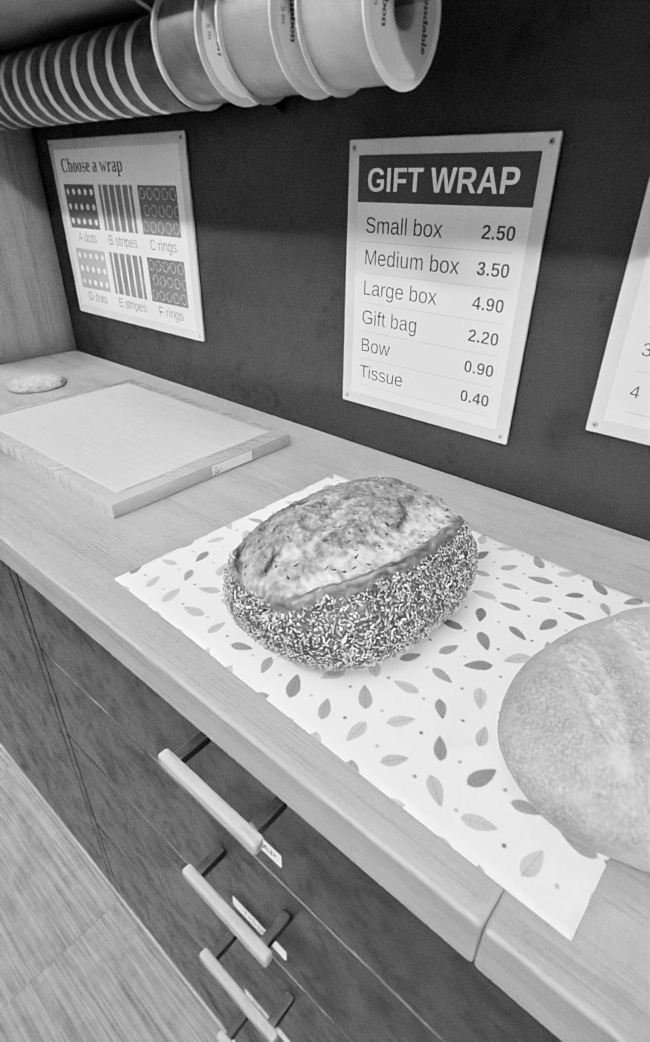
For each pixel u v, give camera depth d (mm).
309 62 416
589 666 327
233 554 431
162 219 877
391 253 646
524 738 307
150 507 627
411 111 577
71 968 1006
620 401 547
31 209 1063
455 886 291
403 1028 427
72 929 1058
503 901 286
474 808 327
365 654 386
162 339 1004
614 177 488
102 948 1032
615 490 588
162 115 802
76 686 668
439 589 415
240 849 512
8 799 1278
